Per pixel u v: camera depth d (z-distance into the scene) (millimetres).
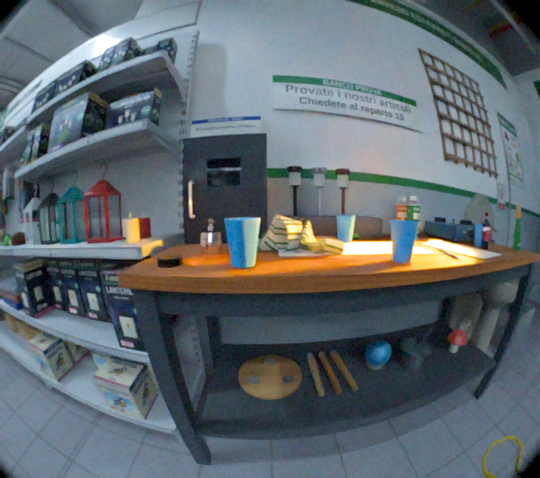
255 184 716
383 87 902
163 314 451
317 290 394
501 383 545
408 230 416
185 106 884
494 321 798
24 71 1120
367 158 983
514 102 775
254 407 667
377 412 567
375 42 832
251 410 651
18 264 589
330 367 847
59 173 879
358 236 815
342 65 884
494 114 860
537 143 756
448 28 691
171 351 469
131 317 611
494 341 915
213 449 649
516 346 740
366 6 746
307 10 793
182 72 814
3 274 775
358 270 406
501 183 977
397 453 503
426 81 871
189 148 691
